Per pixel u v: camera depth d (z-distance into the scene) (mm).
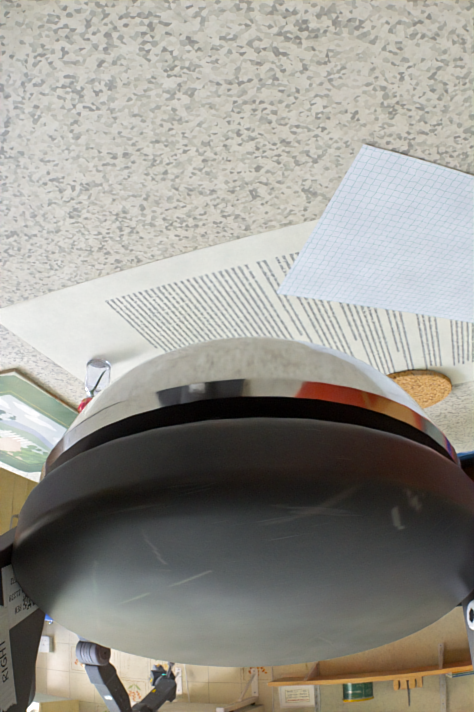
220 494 66
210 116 265
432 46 224
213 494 66
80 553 75
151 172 299
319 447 69
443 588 88
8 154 277
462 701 1863
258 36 223
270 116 266
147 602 88
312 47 228
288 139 281
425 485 70
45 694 2452
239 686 2200
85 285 393
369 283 400
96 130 269
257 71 241
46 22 207
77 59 228
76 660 2497
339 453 69
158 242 355
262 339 92
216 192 316
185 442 70
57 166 289
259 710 2038
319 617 95
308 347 91
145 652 112
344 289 406
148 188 310
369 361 513
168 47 226
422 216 334
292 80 246
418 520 70
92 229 339
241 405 78
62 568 79
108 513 69
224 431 70
